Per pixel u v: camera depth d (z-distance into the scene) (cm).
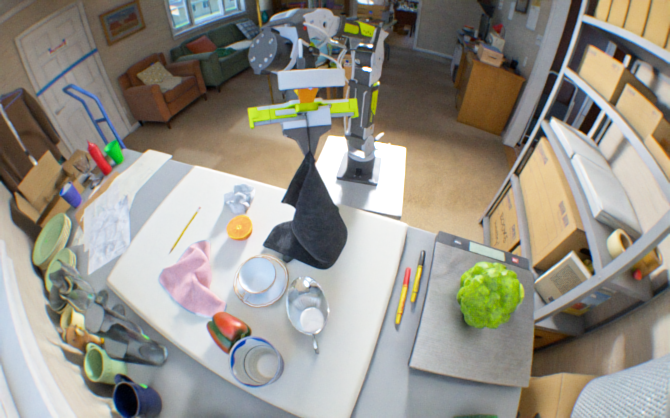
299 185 46.1
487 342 41.0
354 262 56.8
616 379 22.4
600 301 52.3
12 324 15.9
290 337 46.5
